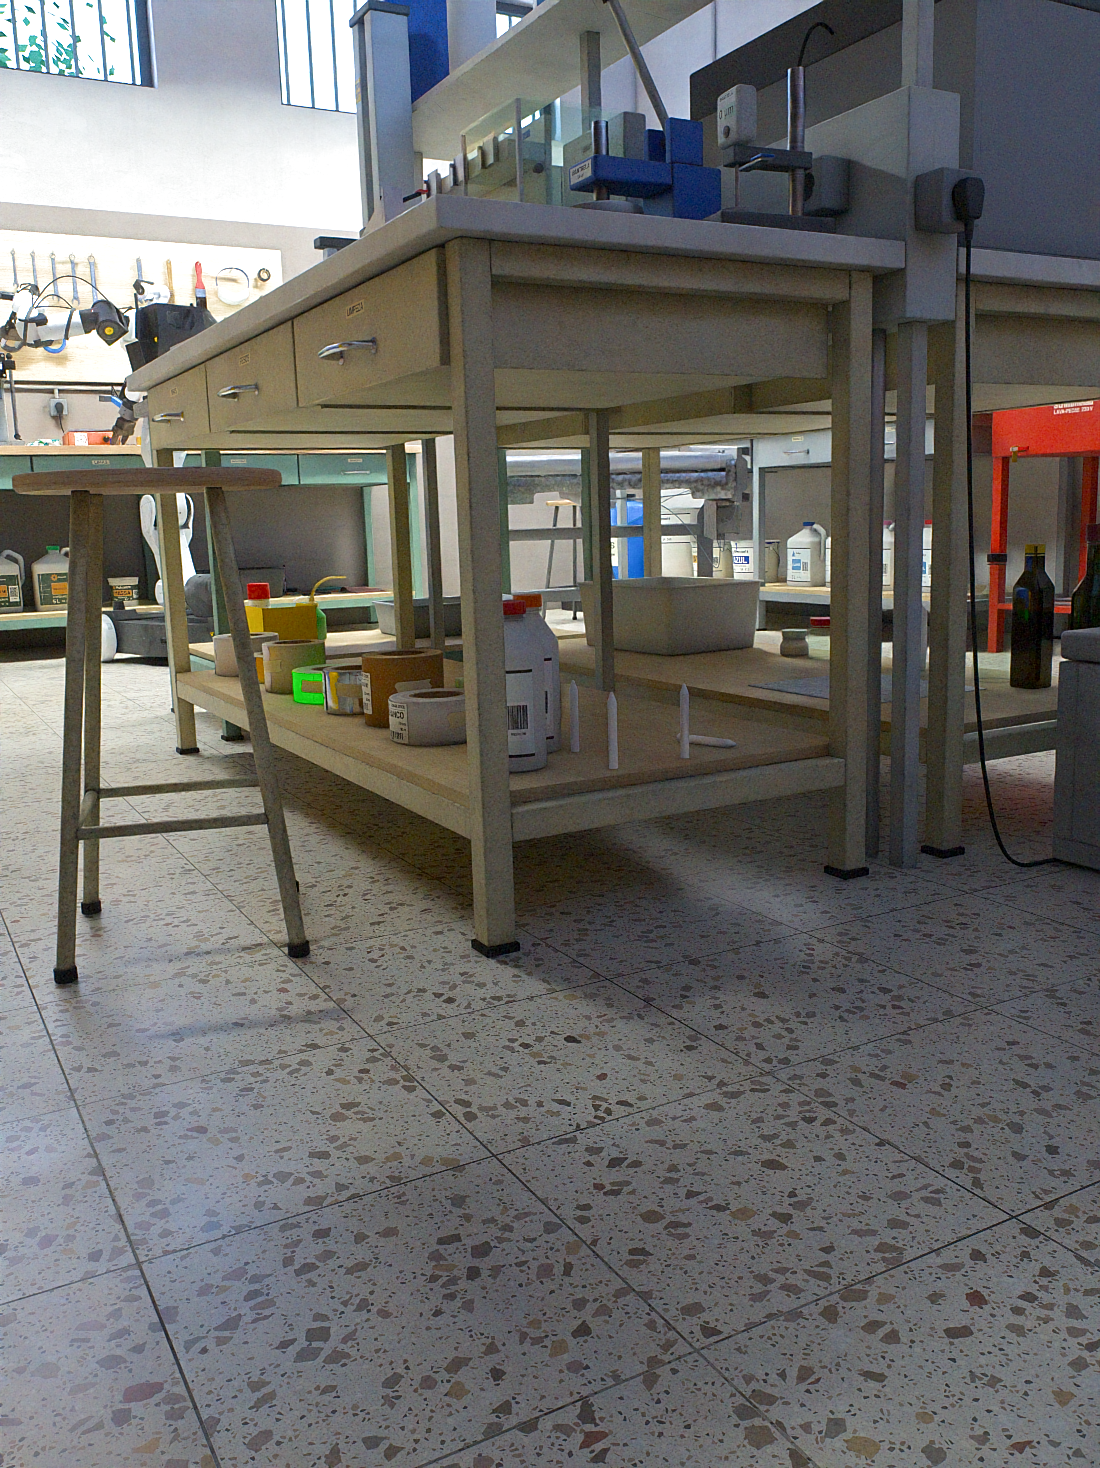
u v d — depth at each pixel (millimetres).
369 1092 1209
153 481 1449
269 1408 781
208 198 6088
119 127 5853
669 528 5319
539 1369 809
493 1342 837
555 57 2523
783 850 2016
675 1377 797
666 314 1614
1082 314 1931
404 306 1551
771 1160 1059
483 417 1466
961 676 1908
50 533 5949
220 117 6064
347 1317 868
